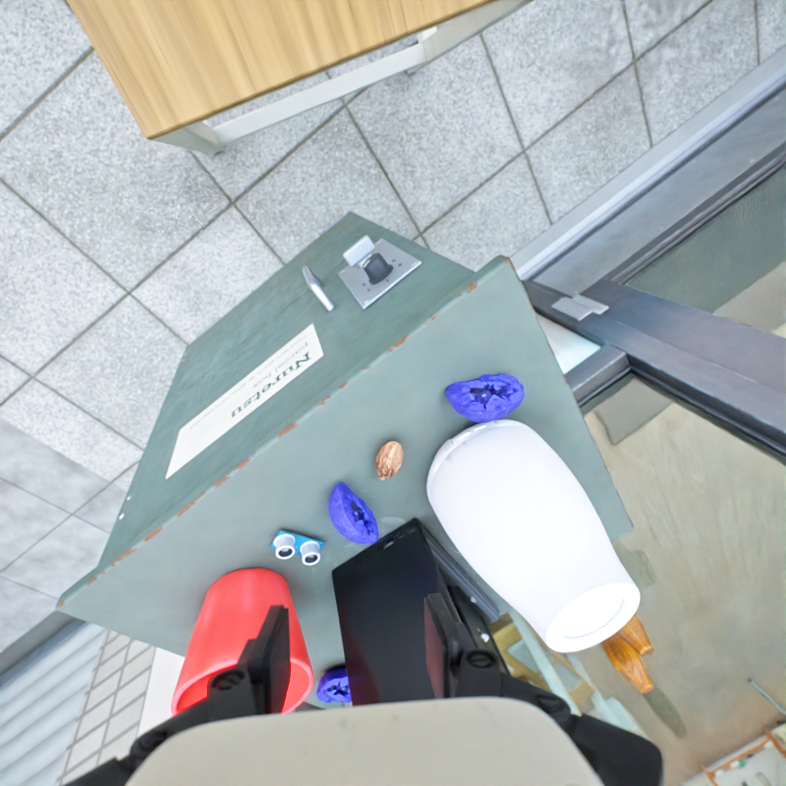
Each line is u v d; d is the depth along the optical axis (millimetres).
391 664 323
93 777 101
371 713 99
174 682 757
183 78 322
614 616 274
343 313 464
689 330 713
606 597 250
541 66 873
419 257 443
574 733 109
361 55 369
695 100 993
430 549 382
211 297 932
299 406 372
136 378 978
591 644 278
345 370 366
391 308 398
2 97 692
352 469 363
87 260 836
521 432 345
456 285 351
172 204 827
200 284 913
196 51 316
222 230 872
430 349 323
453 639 138
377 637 344
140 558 352
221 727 97
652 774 96
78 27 675
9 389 918
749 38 954
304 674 351
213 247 883
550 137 949
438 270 393
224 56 322
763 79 1007
